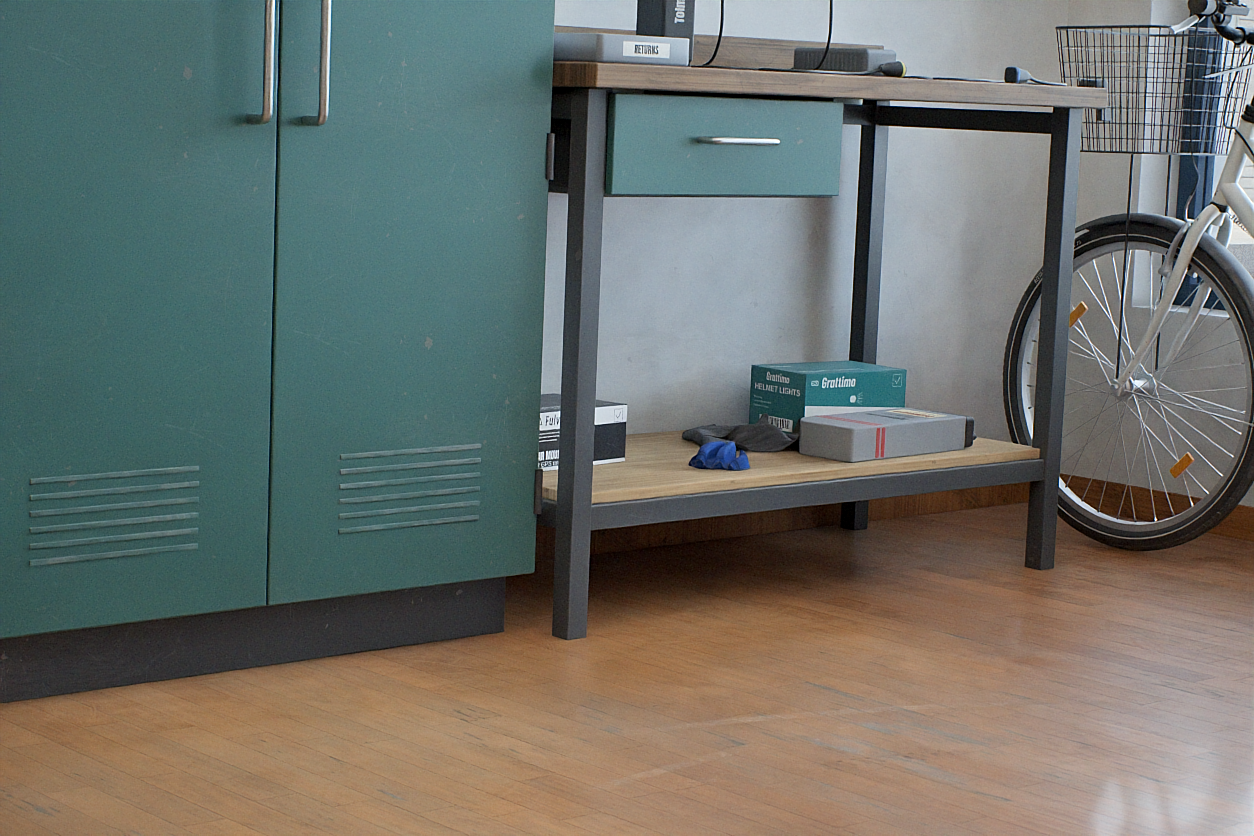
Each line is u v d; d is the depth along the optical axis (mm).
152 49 3381
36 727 3303
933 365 5280
